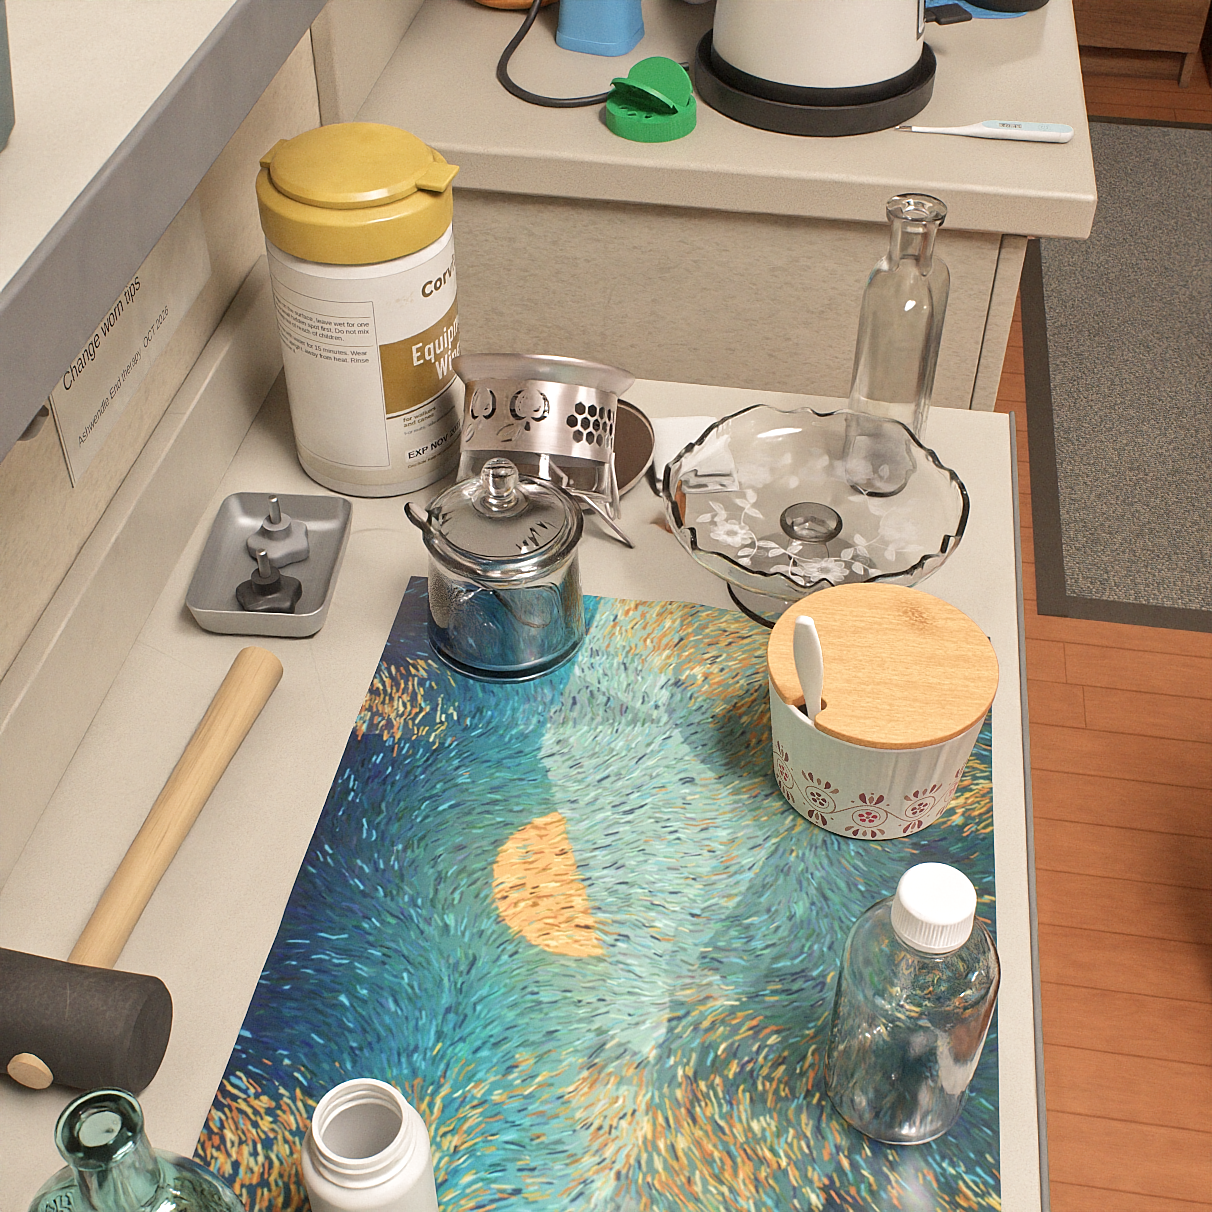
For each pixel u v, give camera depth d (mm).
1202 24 3204
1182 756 1965
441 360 966
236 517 977
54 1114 697
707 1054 718
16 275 374
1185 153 3095
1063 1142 1590
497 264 1250
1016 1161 683
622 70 1272
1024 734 863
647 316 1259
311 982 744
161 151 440
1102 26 3236
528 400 905
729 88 1198
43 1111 698
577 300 1260
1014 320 2672
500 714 871
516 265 1247
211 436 992
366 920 771
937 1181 675
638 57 1289
